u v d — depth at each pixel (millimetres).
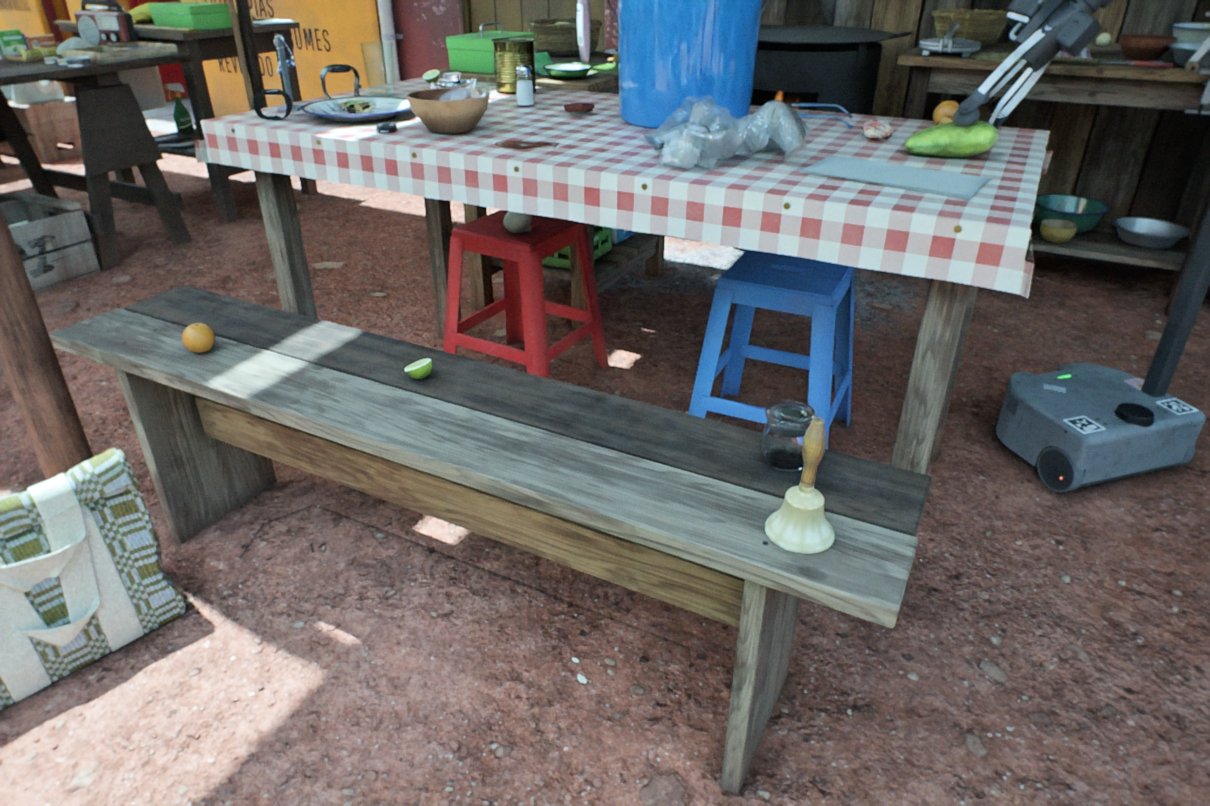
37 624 1266
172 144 3642
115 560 1342
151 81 3829
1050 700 1292
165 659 1363
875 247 1129
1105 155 3050
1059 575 1548
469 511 1322
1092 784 1161
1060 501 1744
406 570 1559
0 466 1863
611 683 1322
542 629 1426
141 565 1373
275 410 1232
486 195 1401
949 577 1541
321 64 4895
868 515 997
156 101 3874
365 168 1508
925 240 1095
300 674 1334
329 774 1173
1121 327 2547
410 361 1364
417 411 1218
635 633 1414
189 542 1622
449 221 2289
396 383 1295
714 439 1150
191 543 1619
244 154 1642
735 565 935
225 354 1386
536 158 1361
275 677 1329
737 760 1109
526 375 1320
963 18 2773
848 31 3107
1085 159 3085
